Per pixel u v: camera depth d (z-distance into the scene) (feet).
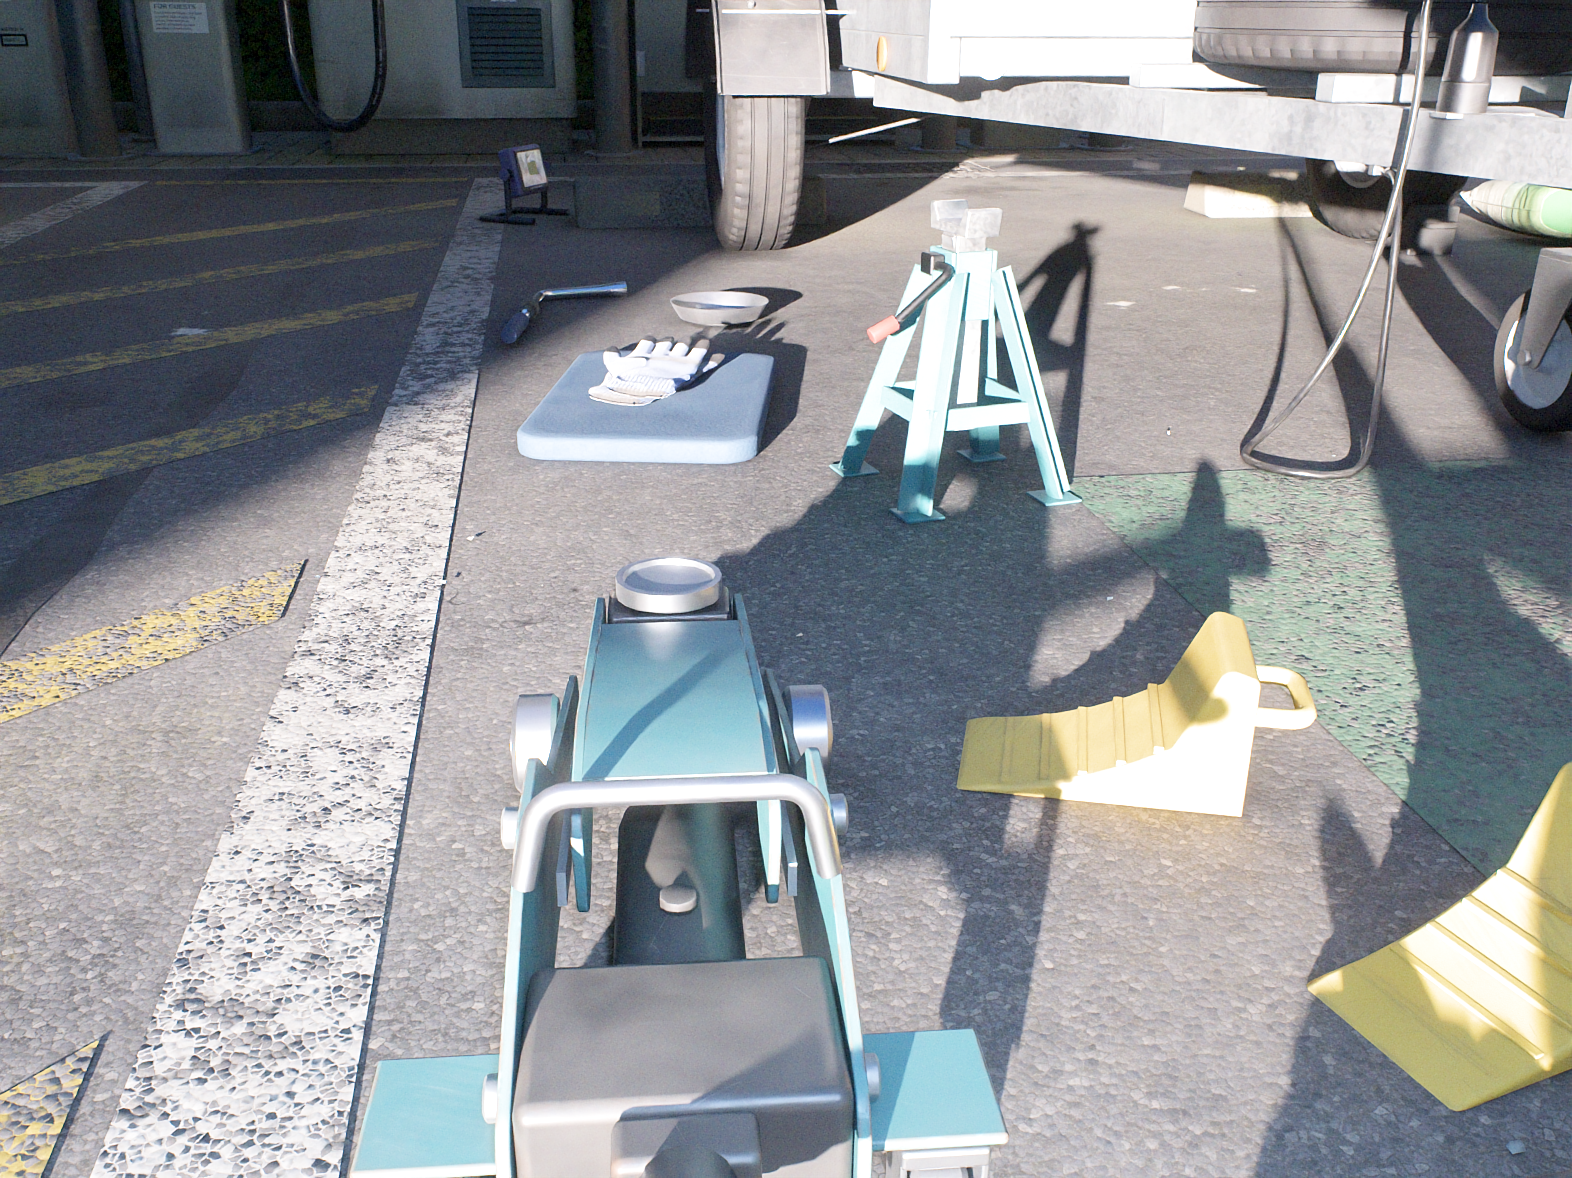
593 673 2.276
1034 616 3.687
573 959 2.351
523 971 1.725
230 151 14.649
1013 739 3.020
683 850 2.049
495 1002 2.249
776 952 2.372
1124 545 4.179
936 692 3.275
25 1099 2.038
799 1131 1.558
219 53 14.286
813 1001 1.692
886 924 2.446
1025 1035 2.185
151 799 2.813
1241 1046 2.165
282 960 2.338
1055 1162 1.945
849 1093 1.561
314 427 5.279
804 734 2.783
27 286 7.826
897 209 11.048
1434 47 5.065
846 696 3.253
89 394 5.699
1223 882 2.571
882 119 16.644
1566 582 3.922
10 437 5.132
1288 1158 1.955
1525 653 3.487
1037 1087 2.080
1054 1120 2.018
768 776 1.724
